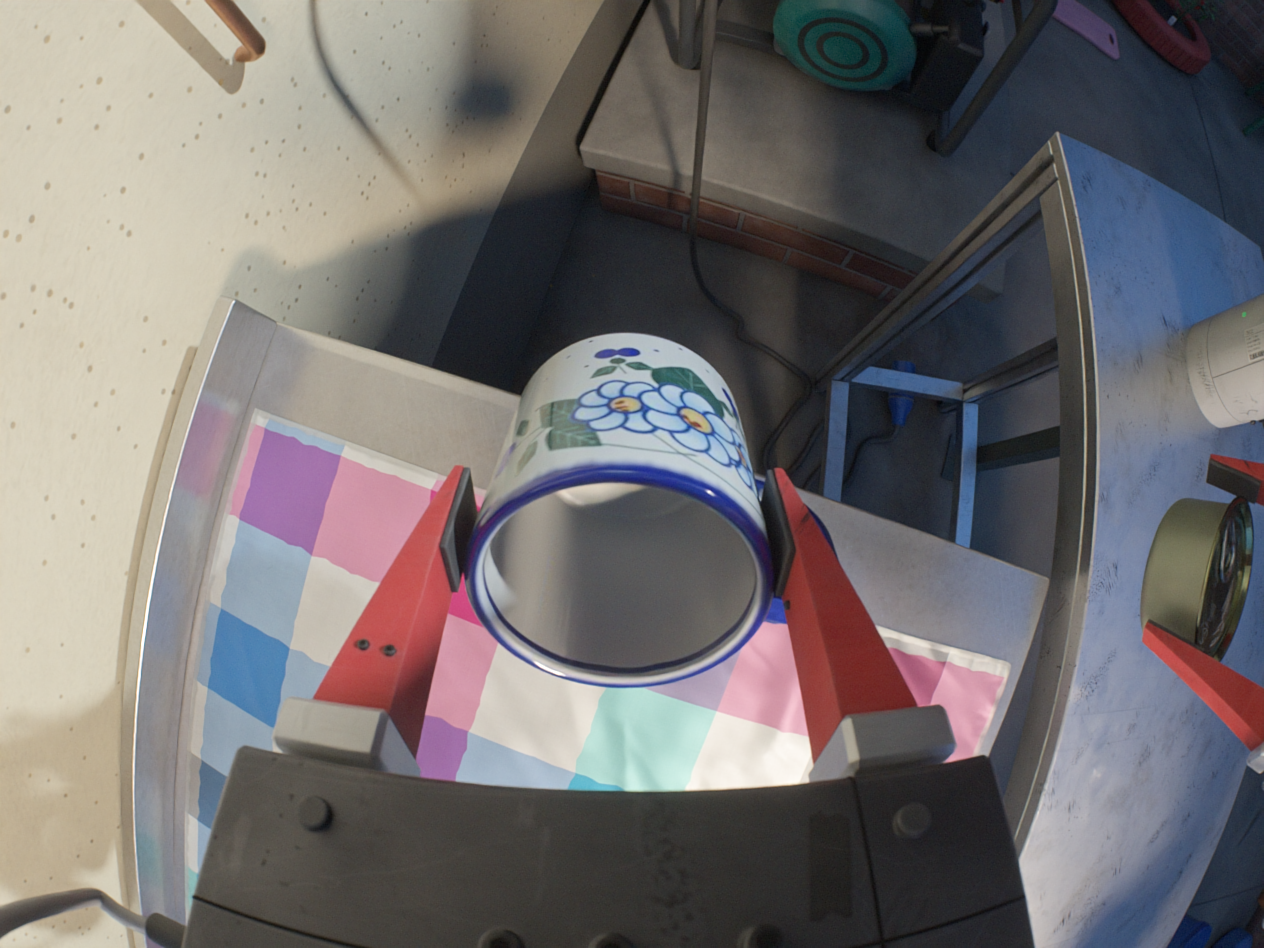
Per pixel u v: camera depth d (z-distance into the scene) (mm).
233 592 396
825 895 69
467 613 380
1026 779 329
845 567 364
